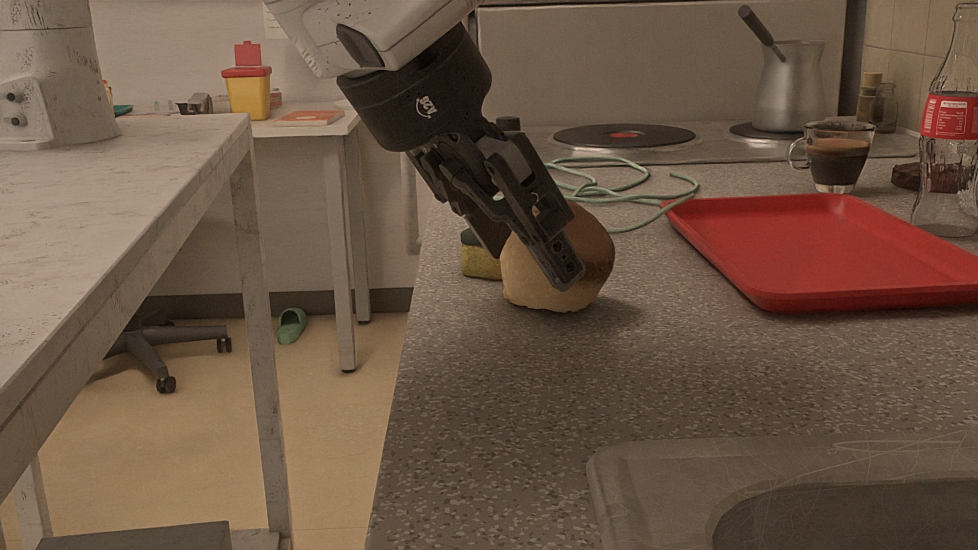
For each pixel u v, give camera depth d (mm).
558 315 589
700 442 415
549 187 494
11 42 1151
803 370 497
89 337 594
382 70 478
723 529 370
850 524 390
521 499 381
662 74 1368
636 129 1218
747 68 1369
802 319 570
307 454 2351
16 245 711
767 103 1155
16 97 1146
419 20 416
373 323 3253
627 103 1379
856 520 390
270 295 3327
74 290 598
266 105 2709
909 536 392
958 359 505
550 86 1369
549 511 371
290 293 3327
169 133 1254
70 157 1090
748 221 794
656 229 785
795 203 811
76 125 1181
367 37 421
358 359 2942
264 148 3179
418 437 435
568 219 505
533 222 494
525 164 483
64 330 543
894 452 404
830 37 1358
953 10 1093
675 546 342
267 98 2716
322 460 2319
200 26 3057
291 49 3085
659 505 369
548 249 525
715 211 807
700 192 915
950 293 575
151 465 2318
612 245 585
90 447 2419
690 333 553
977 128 701
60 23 1155
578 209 587
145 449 2400
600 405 463
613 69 1364
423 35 419
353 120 2700
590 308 600
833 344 531
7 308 567
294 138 3171
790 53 1129
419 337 559
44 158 1088
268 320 1510
